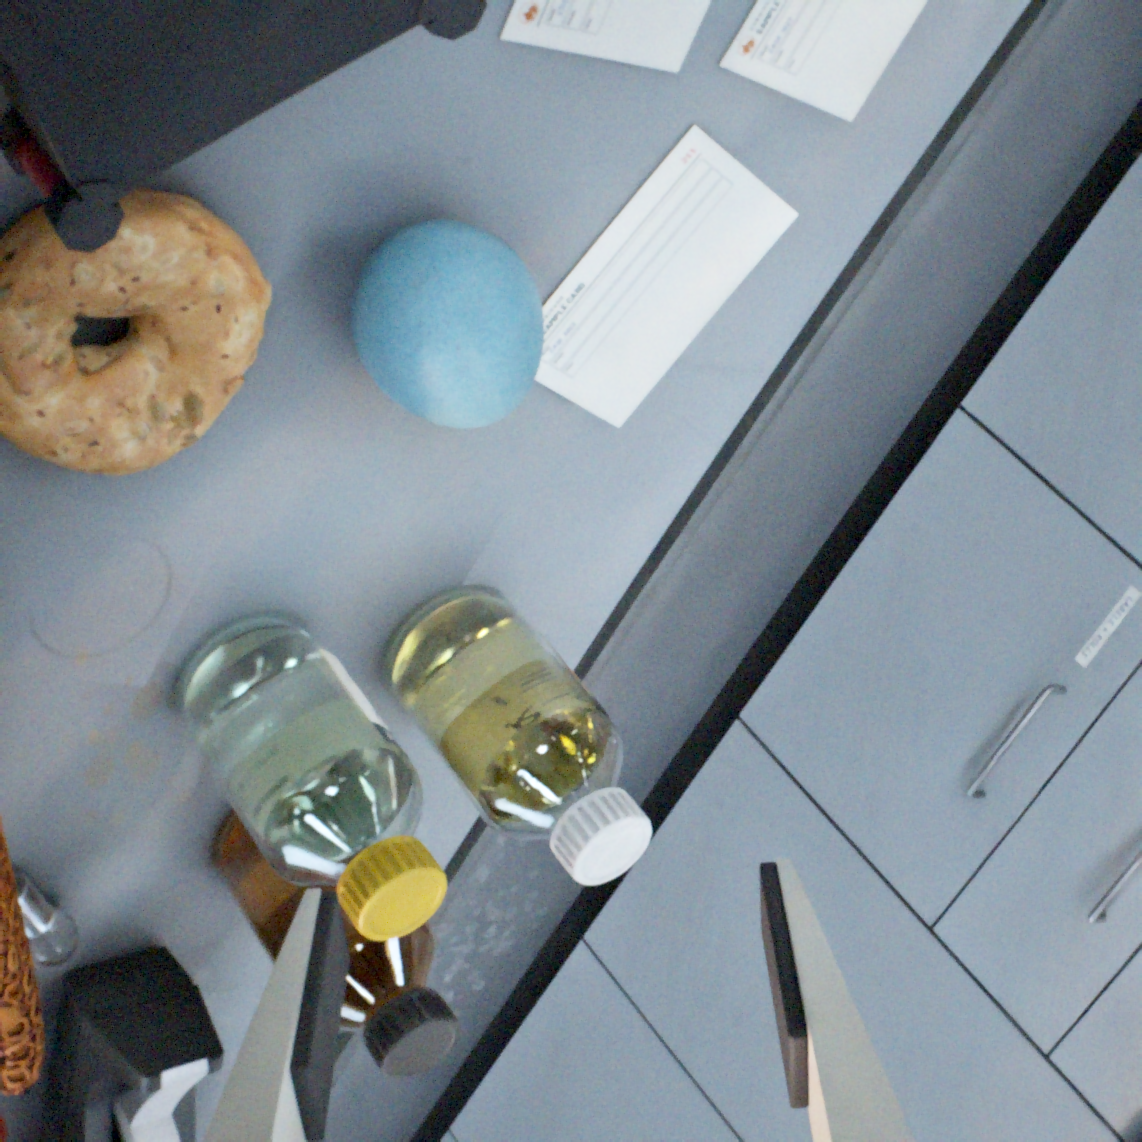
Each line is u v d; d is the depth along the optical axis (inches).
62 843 25.27
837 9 24.05
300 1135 7.10
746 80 24.00
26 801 24.25
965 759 86.62
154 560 23.00
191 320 19.67
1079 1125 81.94
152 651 24.03
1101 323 83.99
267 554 24.28
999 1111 84.30
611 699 93.45
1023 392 86.12
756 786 93.41
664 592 90.21
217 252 19.27
